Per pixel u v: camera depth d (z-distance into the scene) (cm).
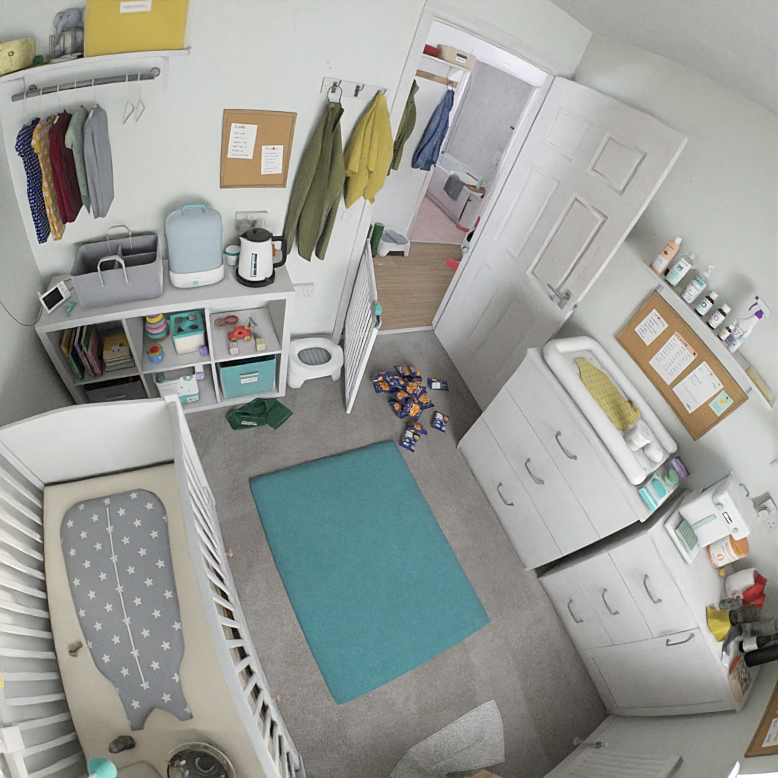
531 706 130.0
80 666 62.4
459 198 424.4
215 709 70.2
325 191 140.4
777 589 89.5
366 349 171.2
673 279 117.7
